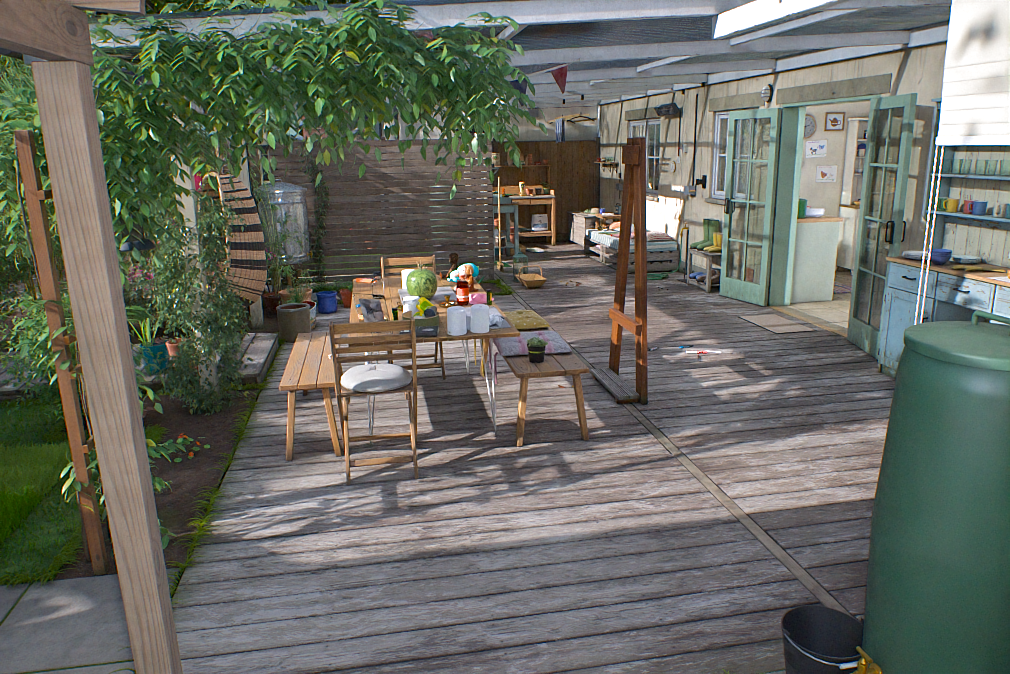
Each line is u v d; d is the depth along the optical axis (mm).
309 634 2666
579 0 3202
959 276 4708
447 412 4897
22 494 3713
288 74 2935
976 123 1979
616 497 3670
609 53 5131
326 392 4147
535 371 4230
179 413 4958
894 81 5773
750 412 4793
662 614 2748
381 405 5047
